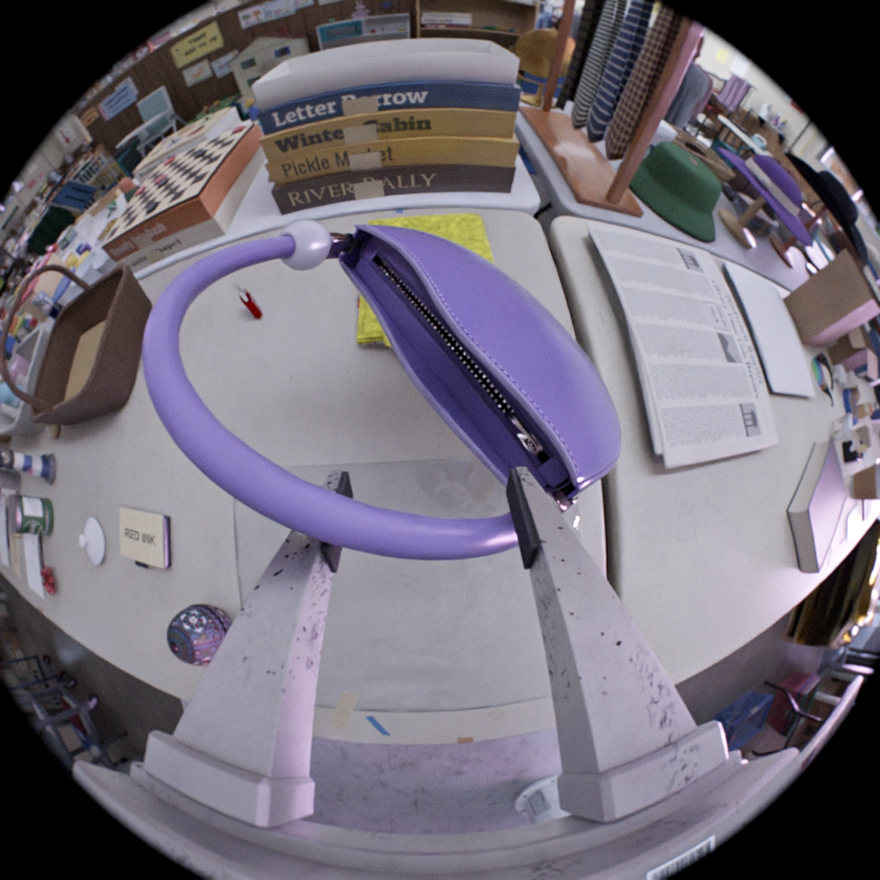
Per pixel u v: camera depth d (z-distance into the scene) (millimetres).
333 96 242
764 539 321
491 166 383
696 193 365
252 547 326
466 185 424
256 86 192
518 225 422
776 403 370
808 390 359
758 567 312
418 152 355
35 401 212
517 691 293
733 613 300
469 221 376
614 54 186
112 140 956
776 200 272
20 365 294
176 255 426
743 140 1069
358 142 327
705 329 353
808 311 363
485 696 293
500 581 322
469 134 328
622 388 367
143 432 353
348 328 381
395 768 318
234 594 313
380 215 425
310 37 937
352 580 322
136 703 798
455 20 856
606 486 375
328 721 281
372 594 319
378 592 319
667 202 421
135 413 360
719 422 324
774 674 808
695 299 365
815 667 732
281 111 245
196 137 421
